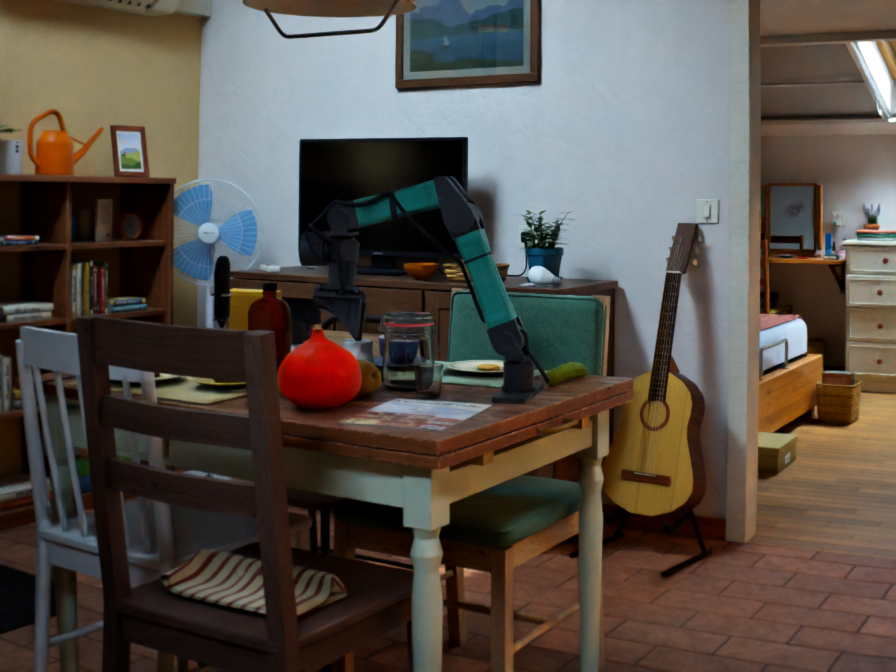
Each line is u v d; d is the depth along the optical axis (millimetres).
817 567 3673
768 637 3073
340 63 4810
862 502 4462
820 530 4093
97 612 3142
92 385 1963
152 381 2197
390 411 2246
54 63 4452
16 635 2919
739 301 4001
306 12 2812
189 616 1923
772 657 2931
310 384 2207
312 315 4789
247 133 5020
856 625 3144
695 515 4039
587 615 2638
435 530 2072
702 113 4102
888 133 7450
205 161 5124
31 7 4354
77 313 4199
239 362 1822
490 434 2155
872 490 4644
